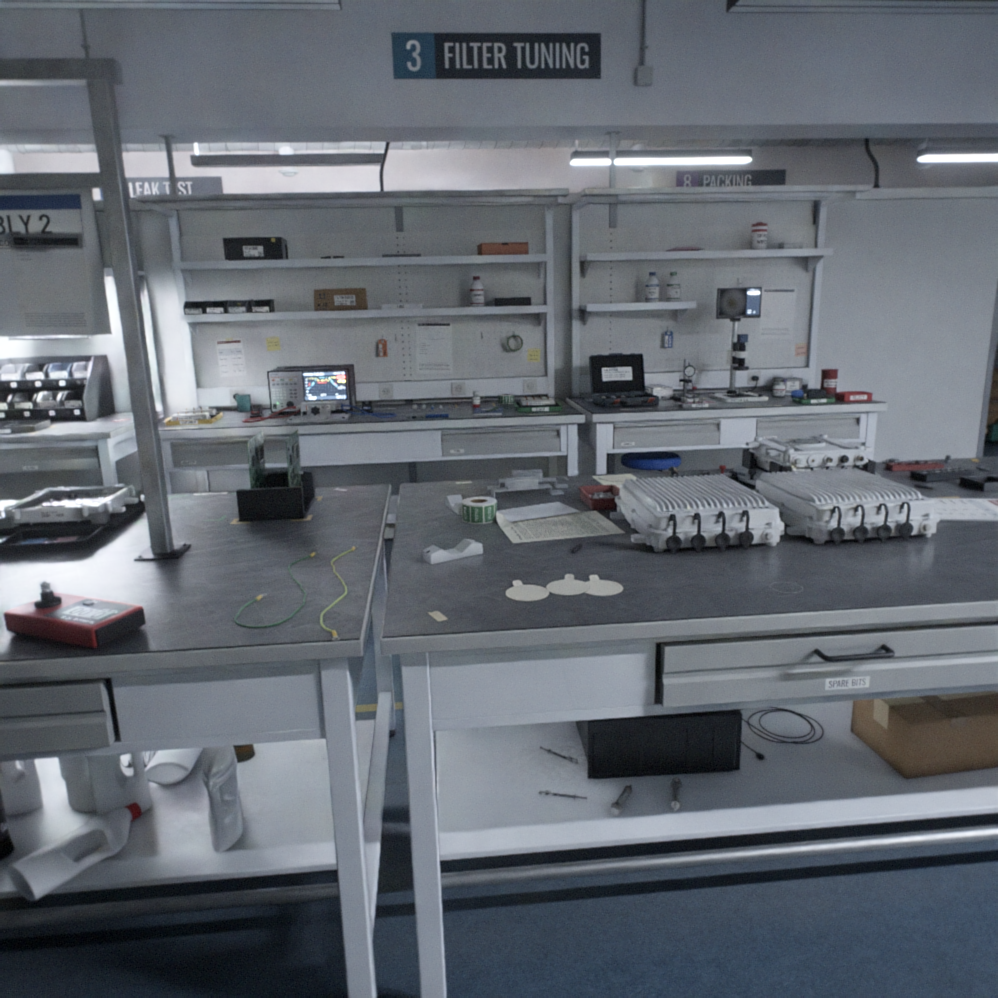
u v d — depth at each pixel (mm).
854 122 4347
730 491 1861
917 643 1442
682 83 4216
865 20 4227
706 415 3982
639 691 1431
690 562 1660
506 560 1704
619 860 1765
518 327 4536
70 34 3896
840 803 1906
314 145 6898
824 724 2259
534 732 2258
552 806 1923
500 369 4583
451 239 4387
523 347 4566
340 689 1369
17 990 1664
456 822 1873
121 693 1339
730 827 1830
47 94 3948
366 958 1506
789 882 1913
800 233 4560
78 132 4066
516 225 4446
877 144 7393
